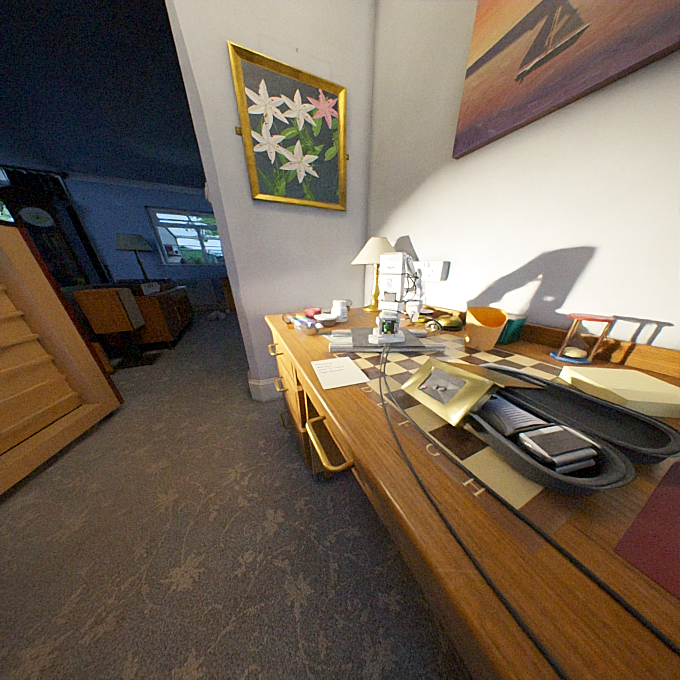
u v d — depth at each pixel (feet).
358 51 2.746
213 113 2.410
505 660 0.336
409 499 0.571
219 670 1.348
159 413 3.760
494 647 0.348
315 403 1.336
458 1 1.858
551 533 0.497
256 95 2.492
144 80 4.657
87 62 4.252
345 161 3.114
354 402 0.988
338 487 2.480
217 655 1.400
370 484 0.650
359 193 3.425
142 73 4.491
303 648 1.426
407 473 0.644
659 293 1.246
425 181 2.493
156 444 3.092
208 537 2.017
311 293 3.722
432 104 2.242
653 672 0.326
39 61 4.231
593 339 1.476
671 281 1.205
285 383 2.635
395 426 0.837
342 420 0.870
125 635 1.477
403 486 0.605
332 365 1.359
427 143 2.378
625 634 0.360
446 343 1.775
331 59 2.664
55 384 3.022
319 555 1.890
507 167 1.774
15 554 1.898
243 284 3.209
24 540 1.996
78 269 8.995
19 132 6.415
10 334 2.607
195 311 12.972
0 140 6.810
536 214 1.668
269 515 2.198
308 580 1.738
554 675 0.323
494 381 0.832
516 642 0.352
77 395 3.239
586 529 0.505
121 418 3.634
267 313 3.528
